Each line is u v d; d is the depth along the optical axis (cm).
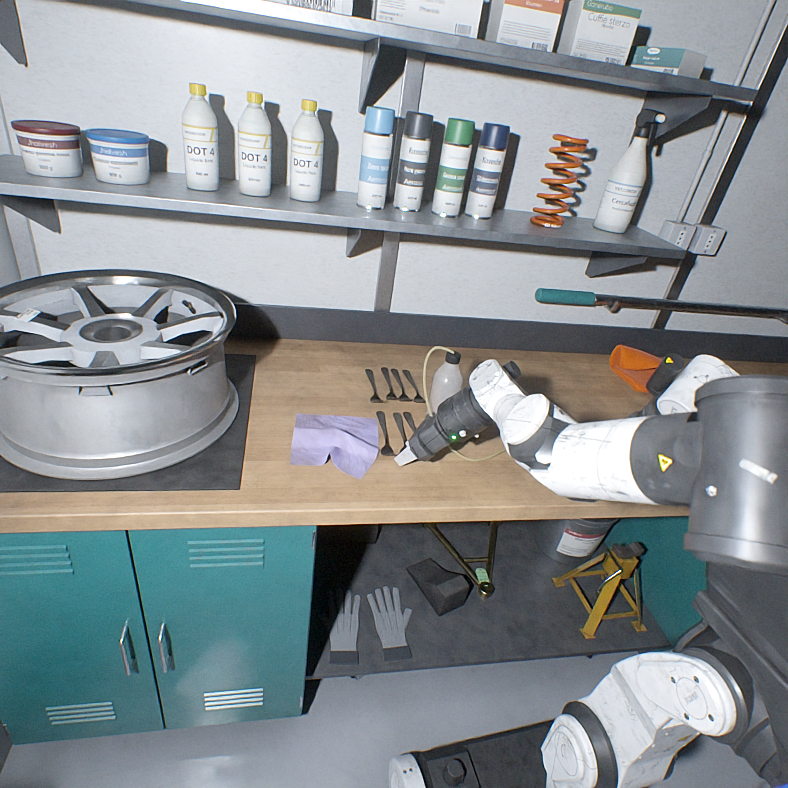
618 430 52.8
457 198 117.7
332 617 153.6
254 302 143.1
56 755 130.7
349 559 174.0
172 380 92.9
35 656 107.8
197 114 101.5
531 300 156.8
